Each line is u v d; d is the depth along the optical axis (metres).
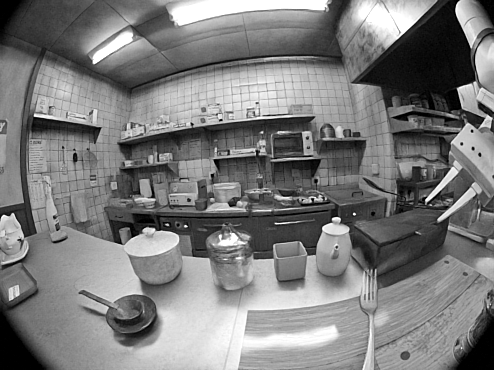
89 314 0.106
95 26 0.615
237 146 1.777
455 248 0.138
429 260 0.158
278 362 0.091
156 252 0.220
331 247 0.223
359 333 0.101
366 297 0.149
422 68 0.932
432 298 0.087
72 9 0.326
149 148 1.889
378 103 1.129
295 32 1.214
